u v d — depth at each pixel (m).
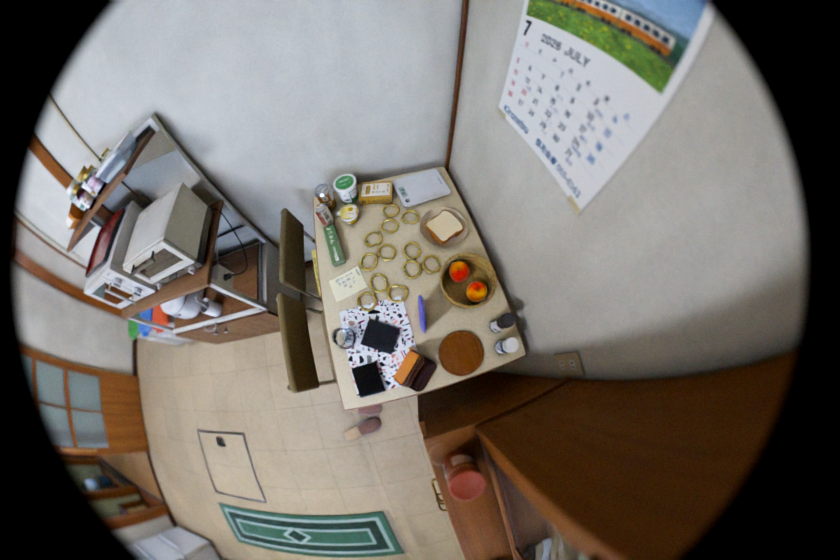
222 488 0.912
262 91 0.537
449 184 1.058
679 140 0.144
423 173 1.064
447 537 0.865
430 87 0.726
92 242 0.487
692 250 0.173
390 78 0.658
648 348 0.276
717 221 0.118
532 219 0.611
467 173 0.960
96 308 0.859
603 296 0.399
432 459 0.457
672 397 0.159
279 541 0.751
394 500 1.024
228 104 0.514
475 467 0.362
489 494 0.401
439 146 1.030
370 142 0.909
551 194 0.498
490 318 0.802
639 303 0.299
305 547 0.761
